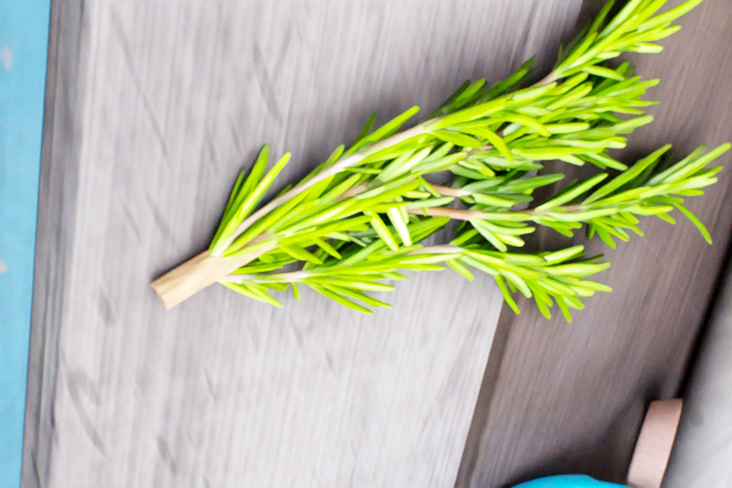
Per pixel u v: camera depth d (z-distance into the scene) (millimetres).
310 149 271
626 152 364
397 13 270
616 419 448
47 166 238
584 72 304
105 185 236
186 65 236
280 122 261
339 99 270
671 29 328
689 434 465
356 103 275
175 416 281
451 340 347
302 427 317
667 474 478
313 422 319
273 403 304
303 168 273
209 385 284
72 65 224
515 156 302
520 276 342
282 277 275
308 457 325
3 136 215
